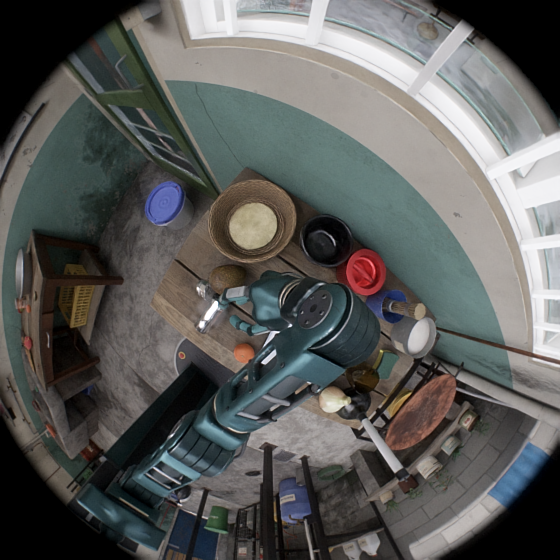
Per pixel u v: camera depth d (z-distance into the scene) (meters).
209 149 0.462
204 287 0.391
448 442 0.637
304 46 0.079
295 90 0.155
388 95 0.103
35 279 0.306
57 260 0.650
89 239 0.964
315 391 0.154
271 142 0.303
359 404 0.423
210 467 0.132
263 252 0.448
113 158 0.753
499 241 0.131
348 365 0.147
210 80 0.167
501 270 0.155
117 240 1.122
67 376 0.590
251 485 1.214
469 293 0.273
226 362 0.447
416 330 0.428
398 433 0.538
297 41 0.077
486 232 0.145
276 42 0.079
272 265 0.455
